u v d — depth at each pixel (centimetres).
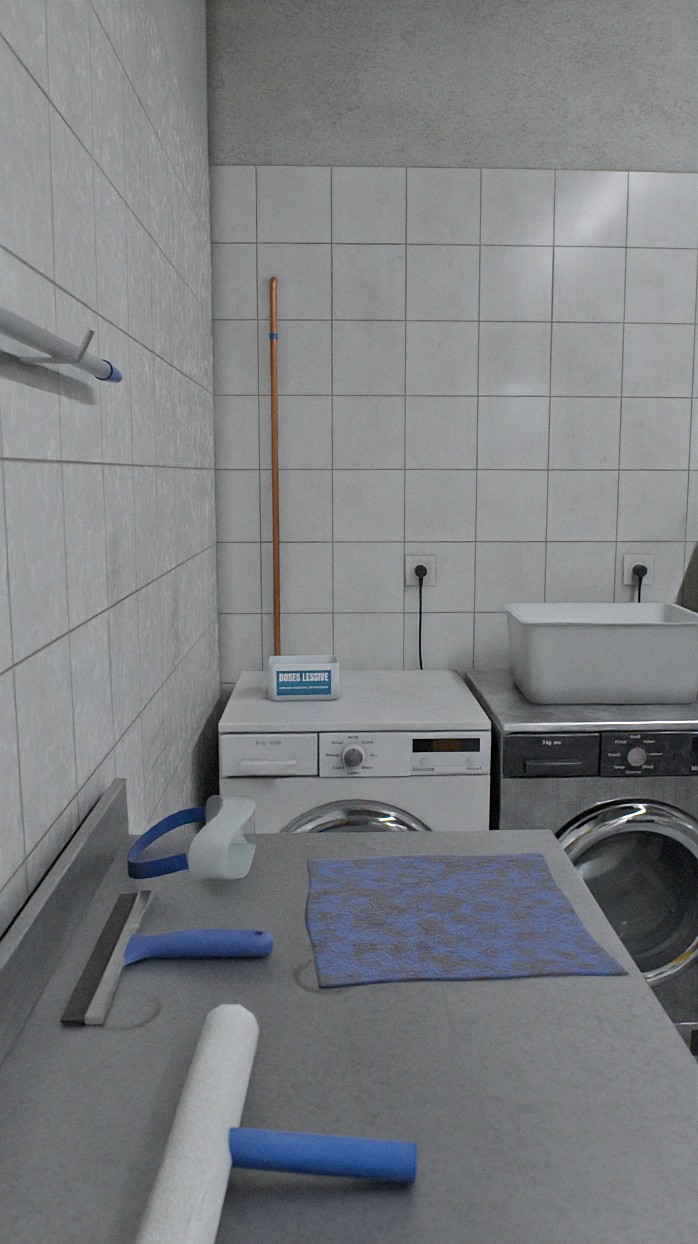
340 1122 69.7
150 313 161.5
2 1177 63.7
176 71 190.9
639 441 258.2
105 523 128.6
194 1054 72.8
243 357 251.2
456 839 125.0
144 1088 73.6
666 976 208.1
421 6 239.8
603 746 204.0
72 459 111.9
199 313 223.9
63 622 107.9
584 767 204.7
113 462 133.5
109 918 100.6
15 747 90.9
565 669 216.6
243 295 248.8
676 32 242.8
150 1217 55.1
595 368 254.8
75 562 113.1
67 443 109.7
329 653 264.0
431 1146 67.1
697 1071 75.5
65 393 108.8
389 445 256.0
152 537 163.2
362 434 255.3
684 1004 214.6
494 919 102.1
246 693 230.5
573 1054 78.0
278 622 257.3
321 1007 85.2
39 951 86.8
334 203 246.1
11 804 89.5
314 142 243.9
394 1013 84.2
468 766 205.6
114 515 134.1
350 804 205.1
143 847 120.8
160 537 171.0
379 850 121.4
